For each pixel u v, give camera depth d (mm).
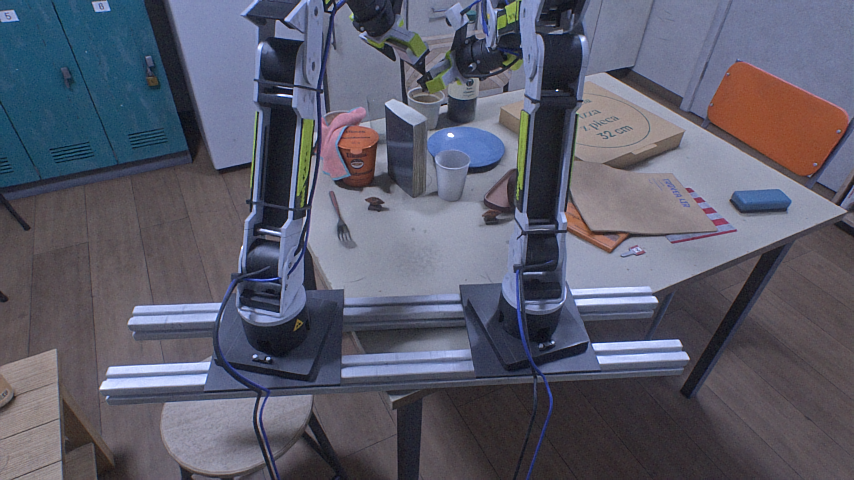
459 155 1148
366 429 1561
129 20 2086
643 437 1570
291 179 731
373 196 1165
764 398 1684
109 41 2098
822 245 2259
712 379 1731
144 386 745
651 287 982
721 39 2841
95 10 2017
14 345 1743
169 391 754
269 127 712
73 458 1318
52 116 2166
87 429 1323
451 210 1136
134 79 2221
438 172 1121
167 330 851
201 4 2024
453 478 1460
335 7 695
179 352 1743
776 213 1166
